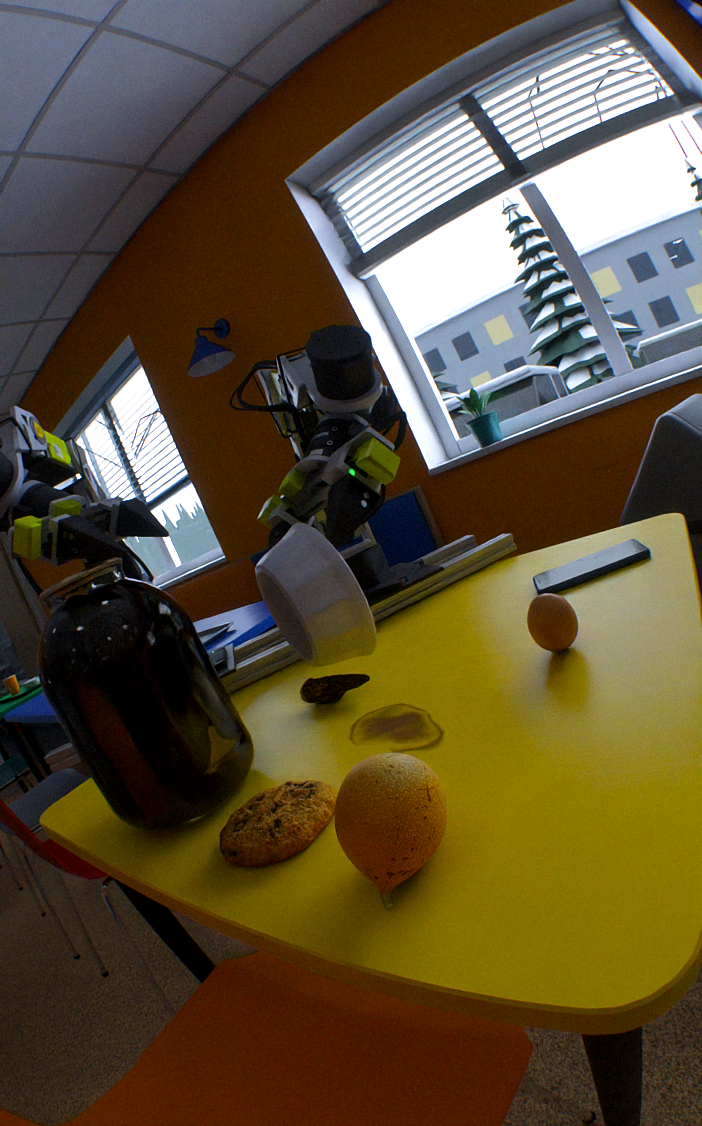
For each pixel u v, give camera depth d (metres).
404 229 1.603
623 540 0.625
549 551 0.743
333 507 0.386
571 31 0.897
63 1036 0.895
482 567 0.829
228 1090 0.361
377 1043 0.377
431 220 1.544
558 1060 0.536
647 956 0.137
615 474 1.426
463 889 0.226
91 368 2.675
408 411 1.793
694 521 0.870
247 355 2.042
